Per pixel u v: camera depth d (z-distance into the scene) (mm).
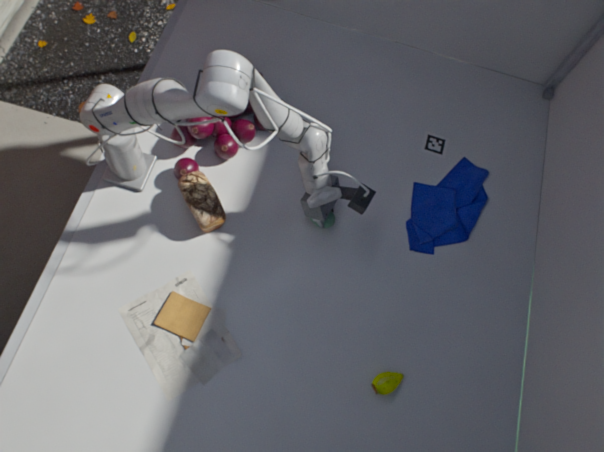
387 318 1451
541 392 1316
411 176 1632
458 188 1623
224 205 1525
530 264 1563
